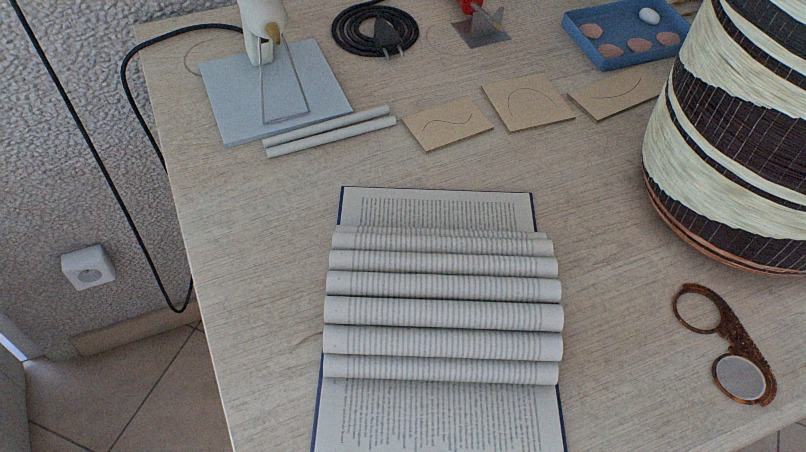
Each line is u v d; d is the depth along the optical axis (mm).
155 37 789
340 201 620
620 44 797
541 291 483
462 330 481
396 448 465
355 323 479
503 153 673
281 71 740
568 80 753
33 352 1295
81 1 770
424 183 643
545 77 747
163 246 1164
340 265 496
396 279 485
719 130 475
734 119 460
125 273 1180
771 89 425
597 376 513
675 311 548
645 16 822
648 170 581
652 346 531
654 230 611
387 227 542
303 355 519
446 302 479
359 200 617
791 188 457
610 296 562
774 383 508
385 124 687
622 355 525
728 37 446
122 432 1217
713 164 493
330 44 788
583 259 587
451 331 479
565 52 788
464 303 479
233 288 558
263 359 516
